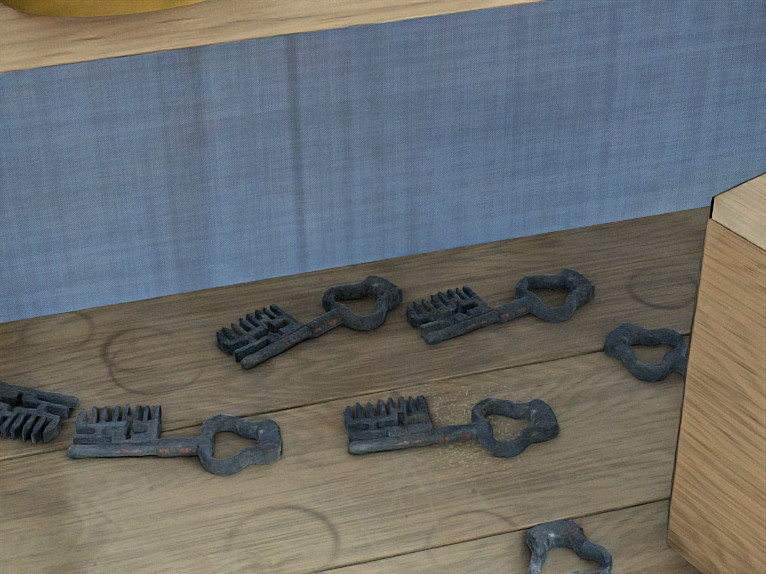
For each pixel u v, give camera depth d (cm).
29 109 111.6
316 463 103.5
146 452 103.6
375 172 122.6
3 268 118.4
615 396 108.8
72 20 52.2
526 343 113.8
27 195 115.5
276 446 103.1
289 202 122.0
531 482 101.8
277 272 125.4
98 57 53.2
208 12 53.4
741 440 87.5
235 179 119.5
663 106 126.3
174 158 117.0
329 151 120.4
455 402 108.4
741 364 85.3
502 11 117.5
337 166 121.3
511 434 105.6
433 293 118.9
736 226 82.4
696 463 91.6
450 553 96.6
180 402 108.7
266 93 116.0
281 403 108.5
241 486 101.7
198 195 119.4
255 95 115.9
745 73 126.8
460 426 104.5
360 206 124.0
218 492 101.3
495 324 115.7
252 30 54.2
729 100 127.9
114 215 118.4
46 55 52.6
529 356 112.5
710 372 87.6
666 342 113.2
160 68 112.5
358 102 118.7
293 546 97.2
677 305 117.4
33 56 52.5
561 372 111.0
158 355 113.0
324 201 122.8
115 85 112.4
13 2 49.7
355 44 115.8
